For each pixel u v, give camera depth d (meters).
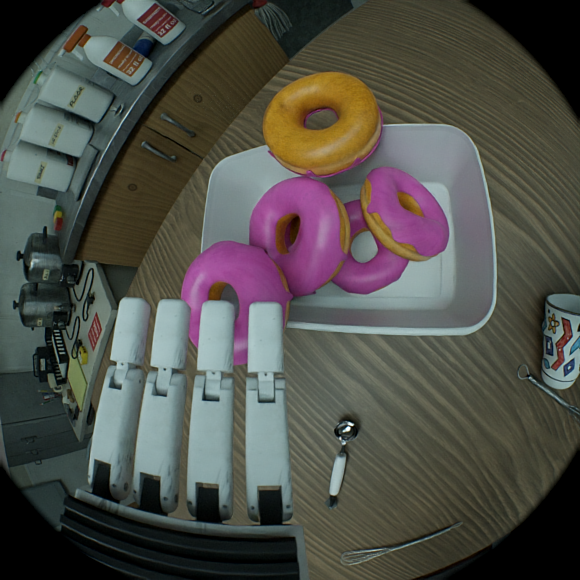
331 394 0.286
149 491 0.055
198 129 0.622
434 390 0.233
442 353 0.234
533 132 0.171
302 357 0.305
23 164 0.389
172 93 0.479
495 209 0.210
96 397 0.586
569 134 0.135
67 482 1.062
